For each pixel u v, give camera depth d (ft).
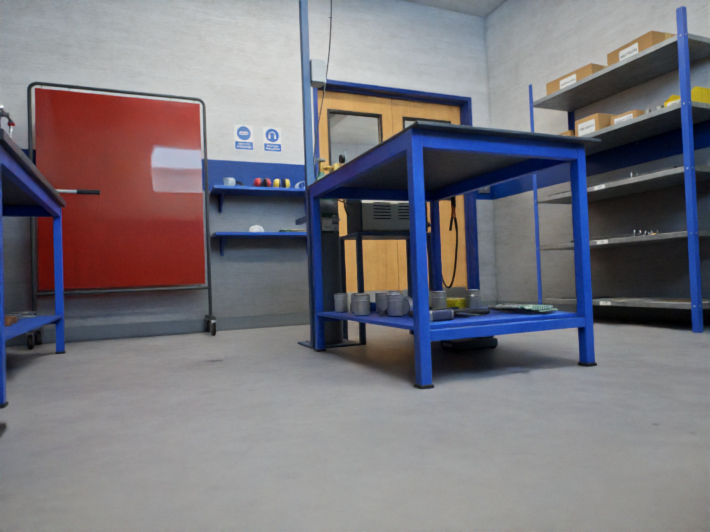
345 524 2.476
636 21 11.586
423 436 3.792
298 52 13.995
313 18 14.203
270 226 13.516
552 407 4.466
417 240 5.404
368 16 14.878
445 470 3.115
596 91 11.840
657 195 11.227
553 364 6.528
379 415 4.416
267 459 3.425
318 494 2.835
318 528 2.446
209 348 9.463
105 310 11.907
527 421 4.074
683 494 2.665
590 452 3.329
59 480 3.187
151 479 3.147
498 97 16.025
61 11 11.771
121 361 8.220
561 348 7.853
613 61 10.910
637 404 4.460
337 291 9.208
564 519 2.445
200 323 12.712
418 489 2.851
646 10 11.355
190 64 12.859
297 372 6.640
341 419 4.335
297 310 13.724
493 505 2.620
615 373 5.820
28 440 4.065
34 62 11.522
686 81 9.172
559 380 5.558
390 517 2.531
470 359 7.150
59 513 2.717
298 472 3.171
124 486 3.052
